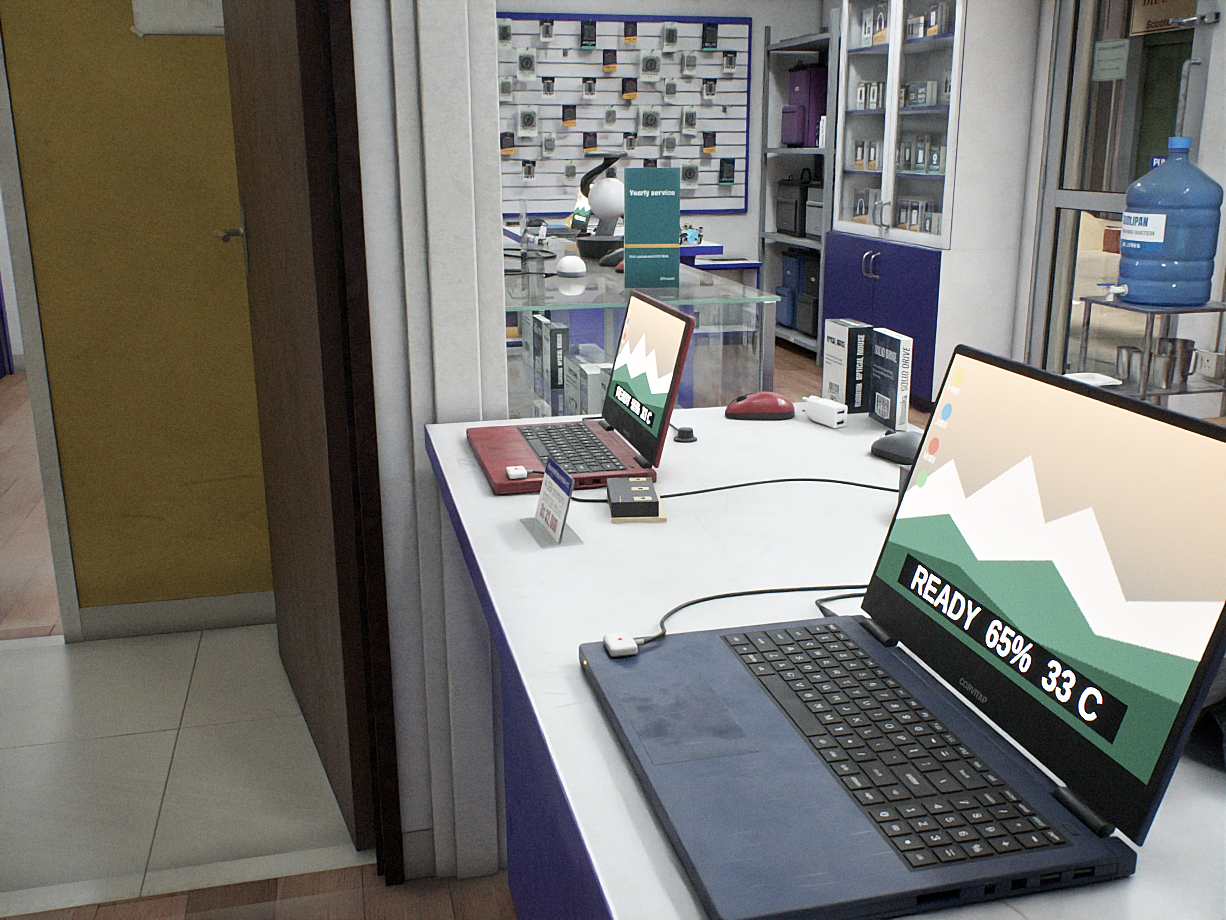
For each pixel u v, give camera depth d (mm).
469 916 1900
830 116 6130
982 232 5129
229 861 2047
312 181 1759
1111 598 726
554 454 1513
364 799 2041
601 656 922
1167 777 657
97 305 2761
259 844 2096
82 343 2774
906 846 671
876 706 836
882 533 1260
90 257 2731
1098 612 734
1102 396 778
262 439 2667
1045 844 672
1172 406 4315
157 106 2684
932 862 656
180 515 2931
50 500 2841
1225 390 3585
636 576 1138
